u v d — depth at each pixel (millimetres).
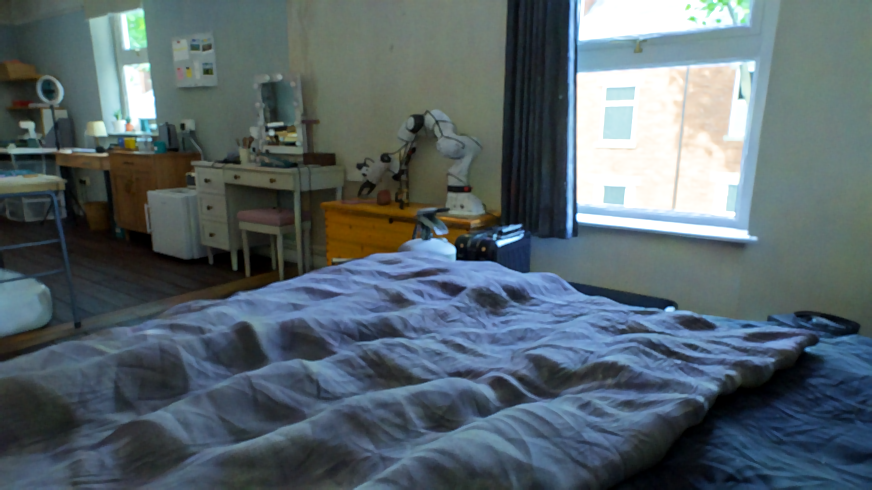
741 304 2360
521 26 2588
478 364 770
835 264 2146
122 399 658
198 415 596
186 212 3966
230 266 3991
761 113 2330
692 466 572
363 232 3074
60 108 5961
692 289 2465
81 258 4210
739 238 2282
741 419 691
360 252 3116
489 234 2514
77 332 2728
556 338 837
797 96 2127
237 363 762
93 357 731
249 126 4162
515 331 905
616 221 2643
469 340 882
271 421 624
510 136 2752
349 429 561
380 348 768
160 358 698
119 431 578
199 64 4387
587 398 626
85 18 5298
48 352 732
